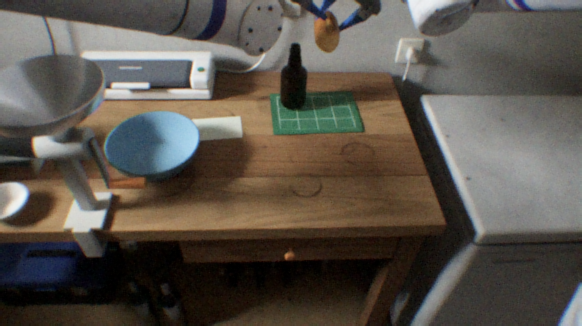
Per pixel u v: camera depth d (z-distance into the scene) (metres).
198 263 1.630
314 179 0.977
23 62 0.712
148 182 0.951
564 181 1.045
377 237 0.965
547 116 1.230
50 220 0.867
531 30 1.235
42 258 1.416
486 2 0.731
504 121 1.205
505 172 1.059
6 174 0.951
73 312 1.470
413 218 0.908
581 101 1.292
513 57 1.301
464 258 1.027
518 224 0.944
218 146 1.043
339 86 1.242
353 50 1.258
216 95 1.188
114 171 0.971
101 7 0.463
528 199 0.998
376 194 0.952
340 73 1.291
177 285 1.561
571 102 1.286
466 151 1.109
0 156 0.764
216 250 0.971
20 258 1.412
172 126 1.032
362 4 0.916
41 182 0.938
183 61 1.164
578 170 1.075
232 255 0.990
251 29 0.634
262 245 0.965
